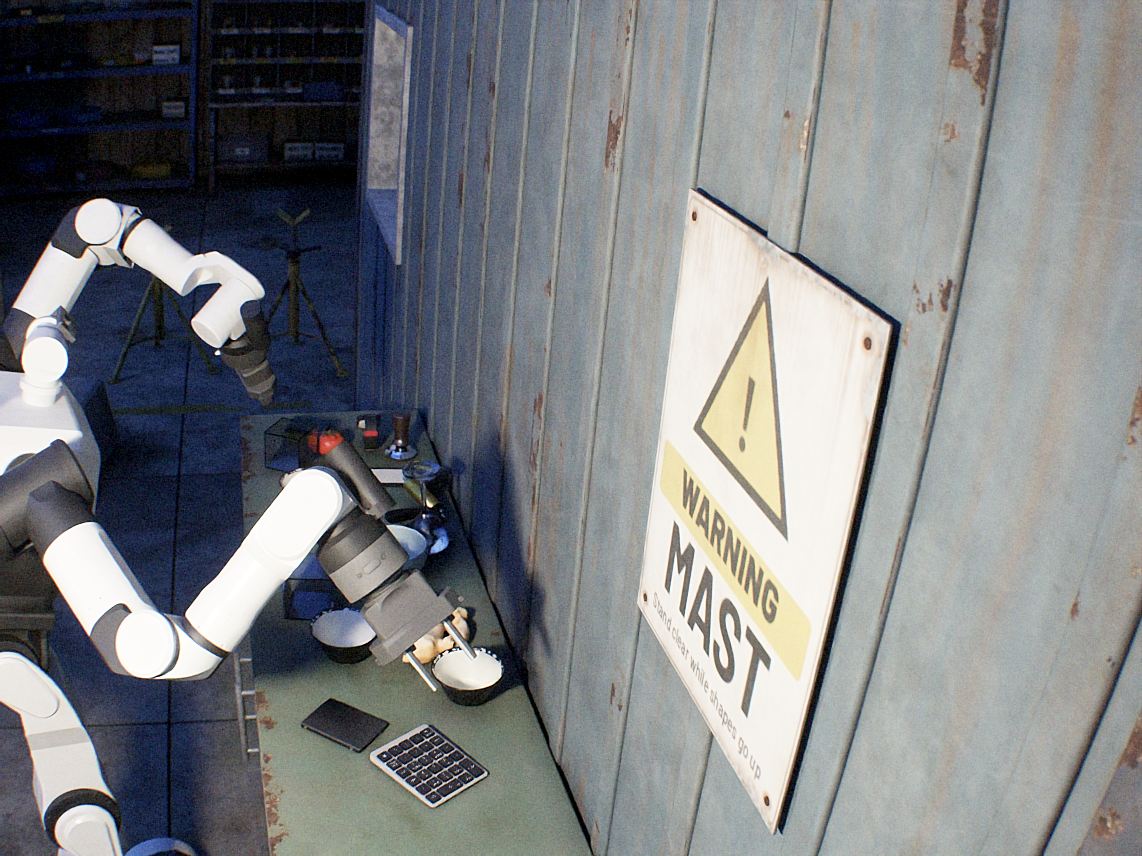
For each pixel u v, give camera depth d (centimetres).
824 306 75.5
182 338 506.3
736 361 89.6
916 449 66.2
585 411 130.0
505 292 165.6
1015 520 58.0
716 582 95.0
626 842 123.8
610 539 125.4
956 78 59.4
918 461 66.3
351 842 131.0
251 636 167.3
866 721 73.5
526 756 149.3
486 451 185.7
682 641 102.9
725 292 90.9
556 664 149.5
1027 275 56.0
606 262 120.9
